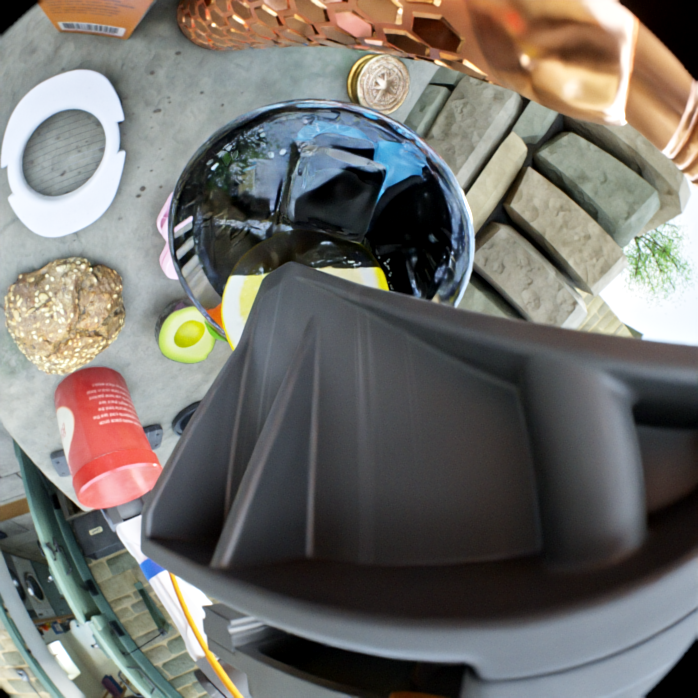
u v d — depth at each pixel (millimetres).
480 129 217
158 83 102
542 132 187
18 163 67
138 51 72
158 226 189
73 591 615
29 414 206
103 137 109
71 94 61
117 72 76
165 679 792
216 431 55
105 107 86
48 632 1153
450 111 231
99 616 652
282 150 61
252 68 130
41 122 63
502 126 203
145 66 85
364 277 84
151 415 386
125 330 250
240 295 91
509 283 270
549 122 175
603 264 185
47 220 111
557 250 219
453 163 254
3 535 1055
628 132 101
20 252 115
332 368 51
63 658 1008
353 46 59
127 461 208
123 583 1204
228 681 119
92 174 124
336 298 59
